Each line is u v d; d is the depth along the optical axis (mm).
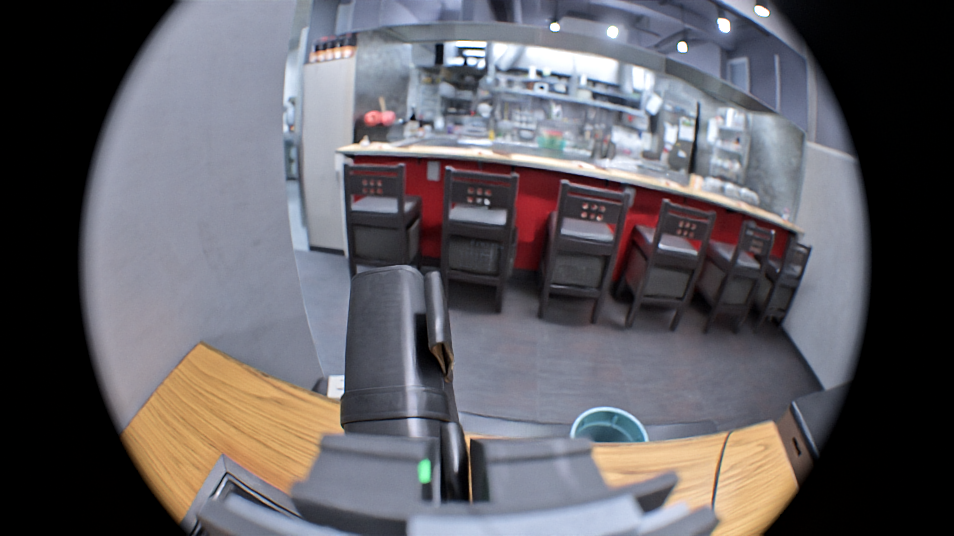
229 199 533
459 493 111
